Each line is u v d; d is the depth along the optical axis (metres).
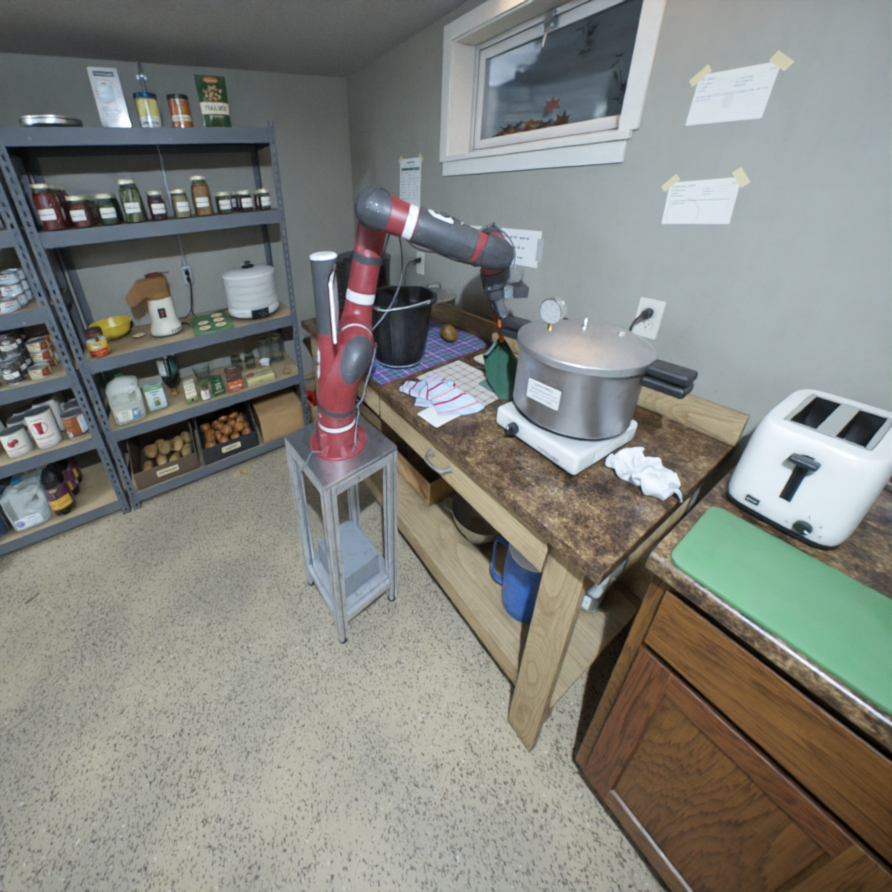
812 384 0.839
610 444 0.934
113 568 1.761
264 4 1.354
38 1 1.220
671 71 0.942
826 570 0.601
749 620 0.553
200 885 0.925
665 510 0.808
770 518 0.686
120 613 1.565
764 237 0.858
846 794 0.497
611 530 0.773
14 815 1.052
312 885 0.914
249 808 1.040
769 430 0.667
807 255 0.804
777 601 0.565
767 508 0.685
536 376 0.931
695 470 0.906
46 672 1.380
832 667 0.486
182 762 1.135
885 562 0.613
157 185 2.033
